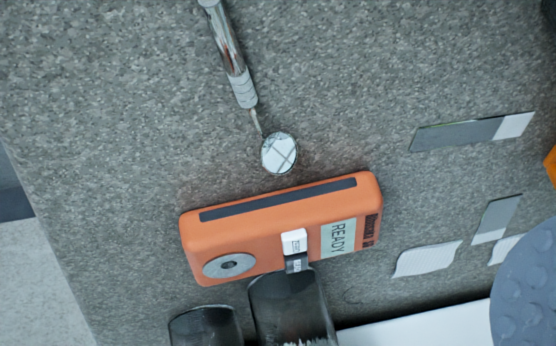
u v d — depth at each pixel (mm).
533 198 573
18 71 328
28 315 1861
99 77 344
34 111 353
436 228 578
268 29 342
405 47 376
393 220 548
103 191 426
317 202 459
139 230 474
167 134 393
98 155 395
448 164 493
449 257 629
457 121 449
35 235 1974
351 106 410
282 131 409
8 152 380
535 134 486
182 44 338
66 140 378
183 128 392
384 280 648
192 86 365
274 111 398
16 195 2030
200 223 457
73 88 346
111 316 581
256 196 466
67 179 408
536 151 507
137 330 617
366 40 365
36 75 333
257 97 384
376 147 454
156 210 458
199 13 323
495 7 365
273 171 410
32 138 370
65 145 381
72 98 352
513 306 96
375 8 346
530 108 456
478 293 740
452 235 598
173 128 390
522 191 557
